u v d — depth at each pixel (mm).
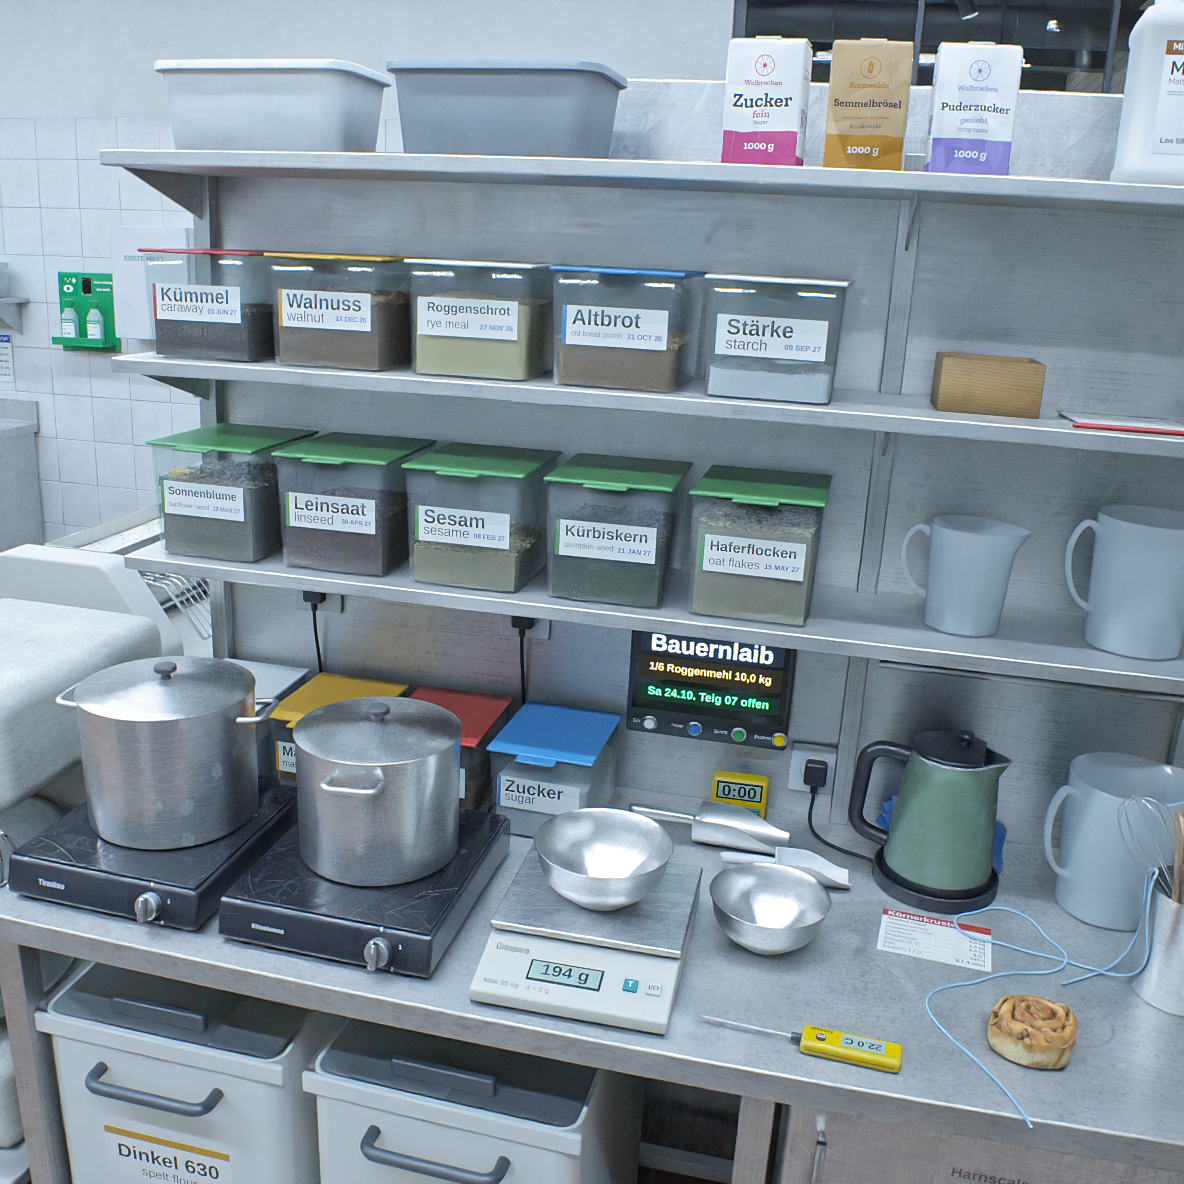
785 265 1648
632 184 1556
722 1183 2230
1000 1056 1309
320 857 1487
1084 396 1603
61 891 1495
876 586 1722
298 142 1547
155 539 2519
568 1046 1322
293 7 4394
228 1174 1575
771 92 1438
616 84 1532
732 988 1416
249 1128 1542
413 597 1644
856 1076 1268
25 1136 1624
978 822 1586
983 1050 1318
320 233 1795
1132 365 1577
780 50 1423
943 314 1617
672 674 1819
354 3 4337
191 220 4732
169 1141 1582
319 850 1485
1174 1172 1238
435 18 4284
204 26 4494
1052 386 1609
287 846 1568
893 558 1728
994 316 1602
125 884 1473
